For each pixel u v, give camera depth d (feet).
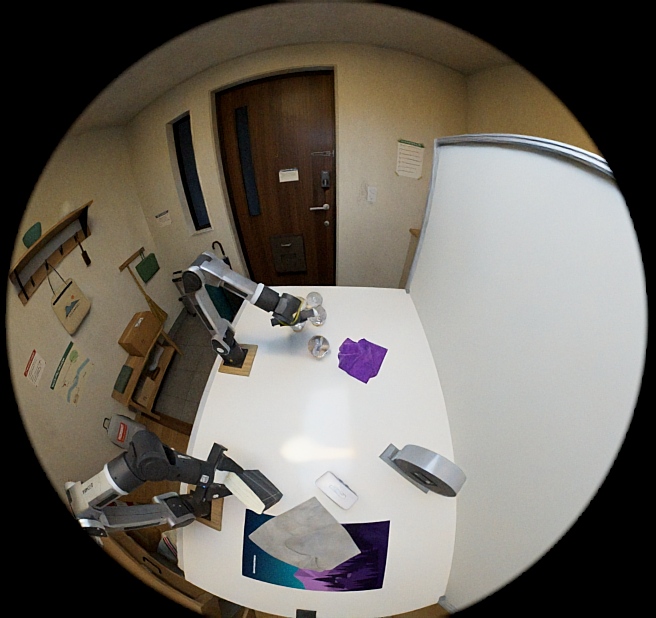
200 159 2.680
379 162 3.123
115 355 2.743
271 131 2.708
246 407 1.777
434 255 2.092
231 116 2.156
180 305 5.971
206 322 1.552
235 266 5.265
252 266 5.719
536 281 0.625
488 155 0.685
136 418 3.016
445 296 1.891
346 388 1.948
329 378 2.040
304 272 5.964
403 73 1.102
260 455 1.419
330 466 1.366
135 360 3.162
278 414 1.742
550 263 0.481
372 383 1.975
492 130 1.215
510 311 0.899
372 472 1.298
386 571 0.439
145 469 0.342
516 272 0.807
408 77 1.170
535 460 0.353
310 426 1.658
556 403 0.372
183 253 4.688
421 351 2.235
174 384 4.195
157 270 4.426
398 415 1.689
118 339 2.918
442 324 1.962
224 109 1.931
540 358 0.583
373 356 2.217
